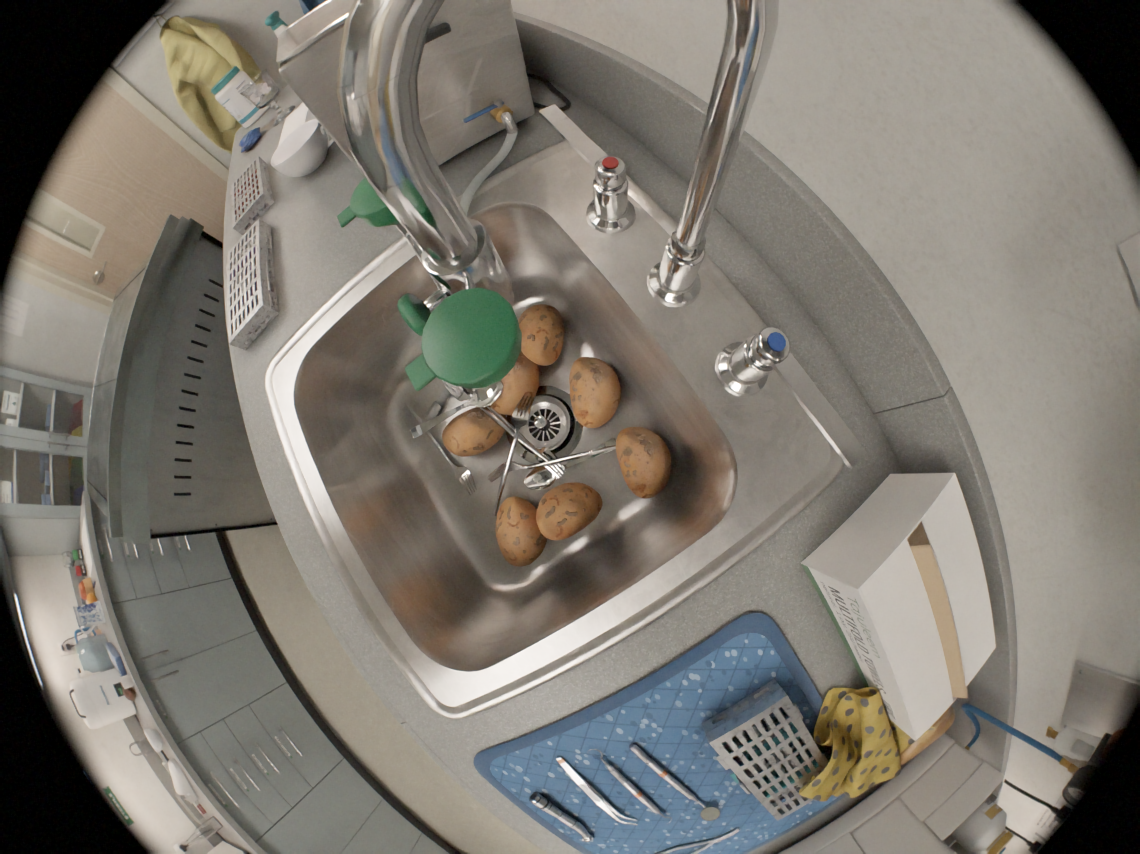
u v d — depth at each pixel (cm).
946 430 20.7
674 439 45.9
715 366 30.5
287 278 34.6
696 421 33.9
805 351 30.4
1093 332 5.3
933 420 21.8
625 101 29.1
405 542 39.0
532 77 35.8
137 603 52.0
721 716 26.8
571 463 49.5
